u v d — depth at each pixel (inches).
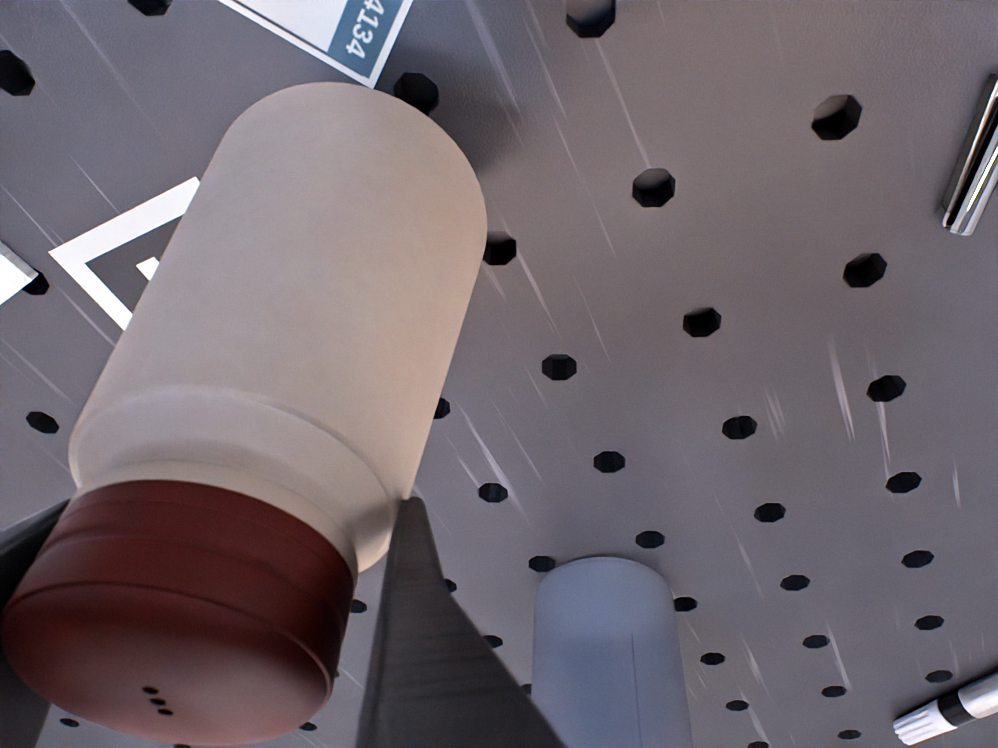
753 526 11.62
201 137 8.07
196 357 3.58
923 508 11.09
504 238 9.15
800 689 14.71
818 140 7.63
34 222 8.91
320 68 7.50
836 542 11.73
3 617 3.09
